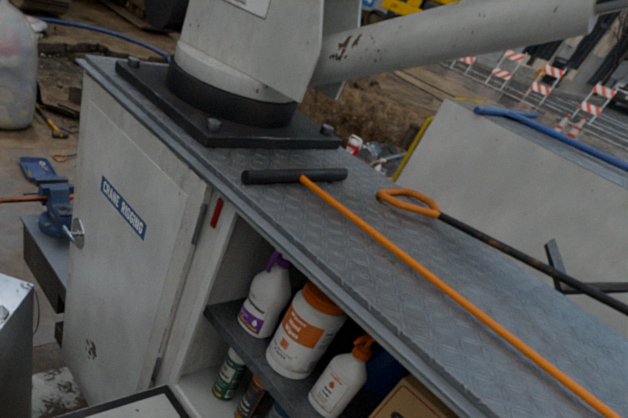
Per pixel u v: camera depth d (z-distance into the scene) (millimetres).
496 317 760
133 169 1121
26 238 2132
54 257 1953
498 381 633
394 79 12019
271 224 820
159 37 8848
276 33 939
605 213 1769
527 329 757
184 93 1055
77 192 1424
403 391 768
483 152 2051
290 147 1088
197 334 1187
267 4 928
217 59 1053
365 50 880
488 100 13098
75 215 1480
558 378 657
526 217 1979
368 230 844
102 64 1192
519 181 1969
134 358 1374
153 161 1045
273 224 816
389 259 812
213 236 967
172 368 1247
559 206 1878
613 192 1737
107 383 1601
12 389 1889
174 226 1036
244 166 947
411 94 11134
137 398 1202
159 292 1161
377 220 921
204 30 1045
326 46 929
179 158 967
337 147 1172
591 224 1811
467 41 777
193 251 1028
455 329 701
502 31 742
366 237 852
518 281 882
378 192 1002
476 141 2063
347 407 986
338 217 884
